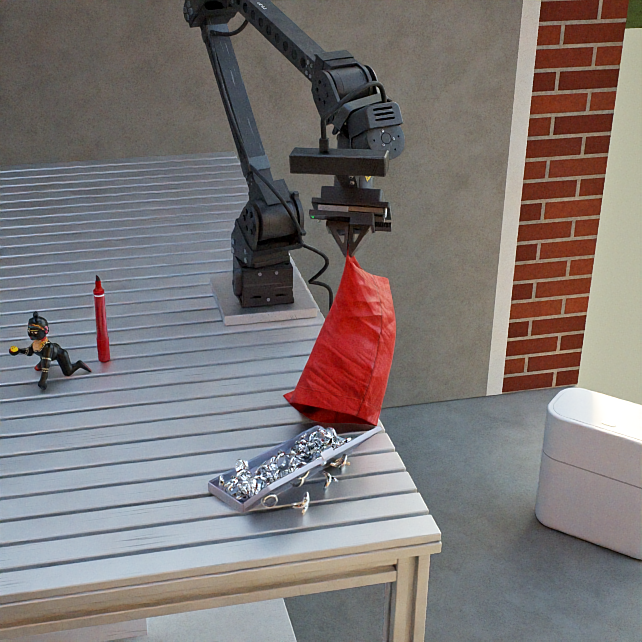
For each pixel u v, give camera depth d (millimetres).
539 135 3107
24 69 2700
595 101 3102
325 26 2829
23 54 2684
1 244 2169
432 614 2584
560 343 3433
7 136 2760
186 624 2199
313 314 1906
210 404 1654
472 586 2672
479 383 3426
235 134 1840
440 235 3169
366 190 1531
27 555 1341
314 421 1625
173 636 2169
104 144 2826
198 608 1361
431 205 3121
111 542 1365
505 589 2664
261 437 1577
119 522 1401
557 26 2979
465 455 3167
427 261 3196
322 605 2605
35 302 1947
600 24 3006
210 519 1419
